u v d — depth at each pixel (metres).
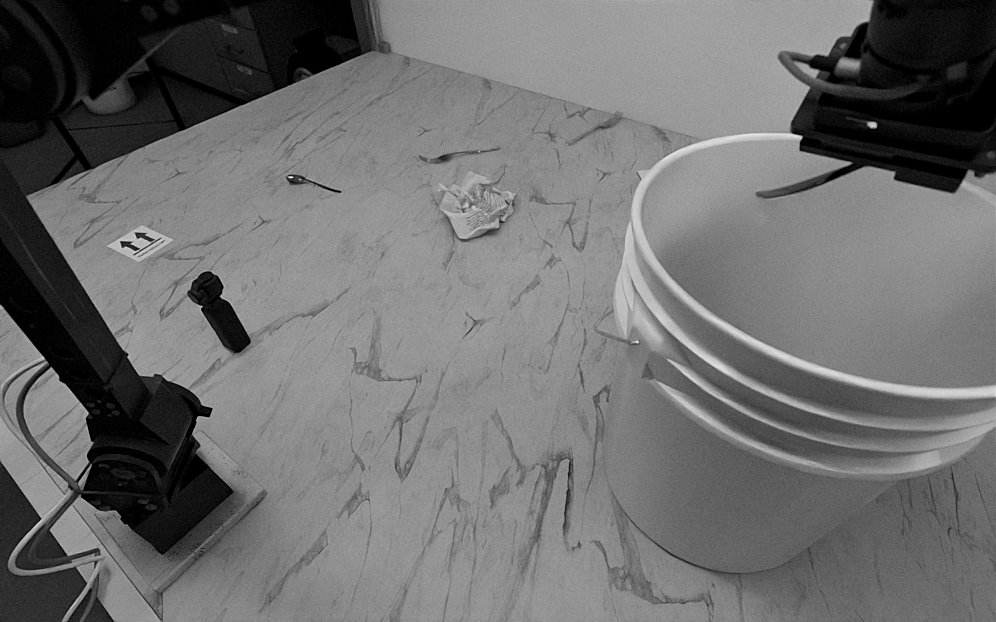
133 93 3.149
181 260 0.951
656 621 0.528
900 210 0.474
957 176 0.291
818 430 0.335
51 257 0.353
